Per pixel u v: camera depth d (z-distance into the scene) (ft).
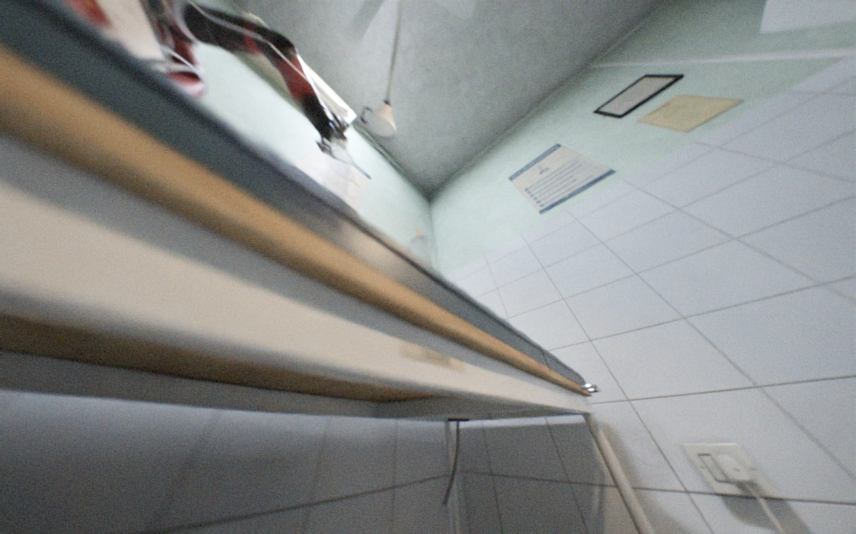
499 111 6.622
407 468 2.128
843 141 1.781
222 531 1.119
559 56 5.568
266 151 0.390
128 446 1.044
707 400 1.639
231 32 1.598
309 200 0.411
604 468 1.840
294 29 5.173
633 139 3.429
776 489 1.258
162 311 0.211
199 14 1.552
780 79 2.363
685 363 1.829
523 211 4.442
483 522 2.217
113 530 0.899
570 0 4.779
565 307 2.849
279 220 0.335
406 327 0.501
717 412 1.575
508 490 2.225
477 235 5.140
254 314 0.276
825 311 1.452
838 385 1.284
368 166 5.656
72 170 0.210
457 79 6.005
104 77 0.241
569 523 1.803
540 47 5.439
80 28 0.239
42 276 0.165
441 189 8.322
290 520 1.336
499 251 4.326
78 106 0.208
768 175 2.044
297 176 0.421
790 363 1.453
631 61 4.388
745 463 1.344
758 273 1.782
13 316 0.547
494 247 4.498
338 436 1.825
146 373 1.083
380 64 5.744
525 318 3.178
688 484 1.498
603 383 2.162
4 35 0.189
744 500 1.314
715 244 2.085
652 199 2.750
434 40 5.368
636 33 4.817
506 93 6.250
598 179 3.509
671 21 4.189
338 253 0.399
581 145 4.224
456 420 2.065
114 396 0.970
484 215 5.370
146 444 1.089
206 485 1.166
